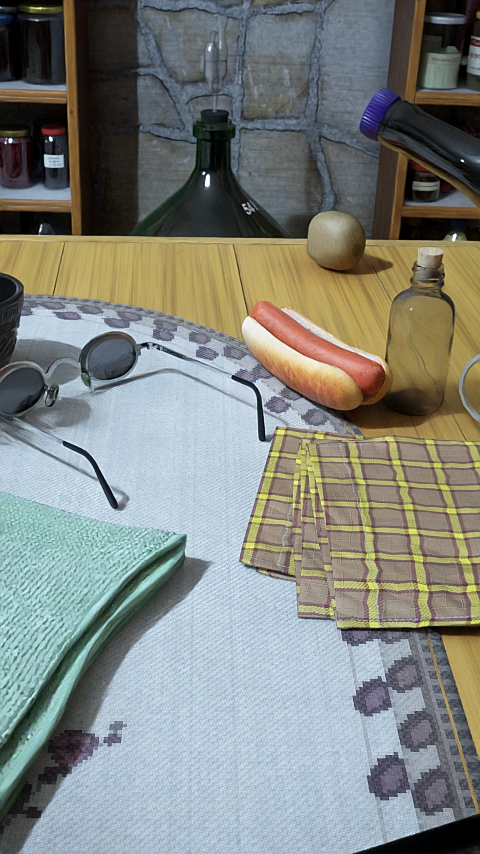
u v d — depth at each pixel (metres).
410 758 0.402
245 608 0.478
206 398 0.662
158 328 0.757
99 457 0.592
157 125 2.256
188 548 0.518
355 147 2.290
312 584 0.487
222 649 0.453
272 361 0.671
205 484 0.571
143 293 0.820
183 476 0.578
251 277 0.861
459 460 0.588
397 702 0.428
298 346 0.667
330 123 2.264
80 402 0.650
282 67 2.204
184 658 0.447
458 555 0.508
